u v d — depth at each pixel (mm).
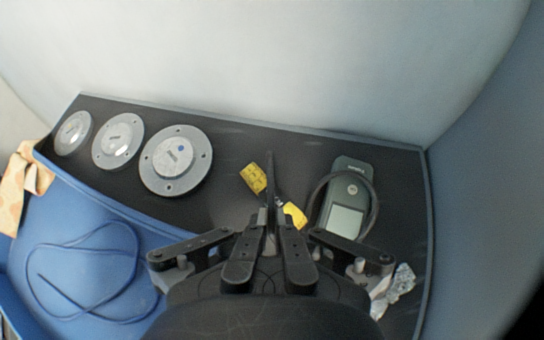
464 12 90
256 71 235
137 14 202
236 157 262
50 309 97
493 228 69
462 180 145
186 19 197
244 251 82
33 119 1135
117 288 146
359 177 189
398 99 200
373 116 236
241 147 271
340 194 195
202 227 208
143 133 284
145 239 188
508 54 75
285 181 236
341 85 214
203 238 102
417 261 141
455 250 113
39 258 147
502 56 86
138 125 295
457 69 134
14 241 150
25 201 203
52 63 354
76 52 292
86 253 169
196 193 235
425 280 123
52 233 178
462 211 128
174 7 187
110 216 204
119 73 312
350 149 252
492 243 61
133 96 363
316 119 275
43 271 135
